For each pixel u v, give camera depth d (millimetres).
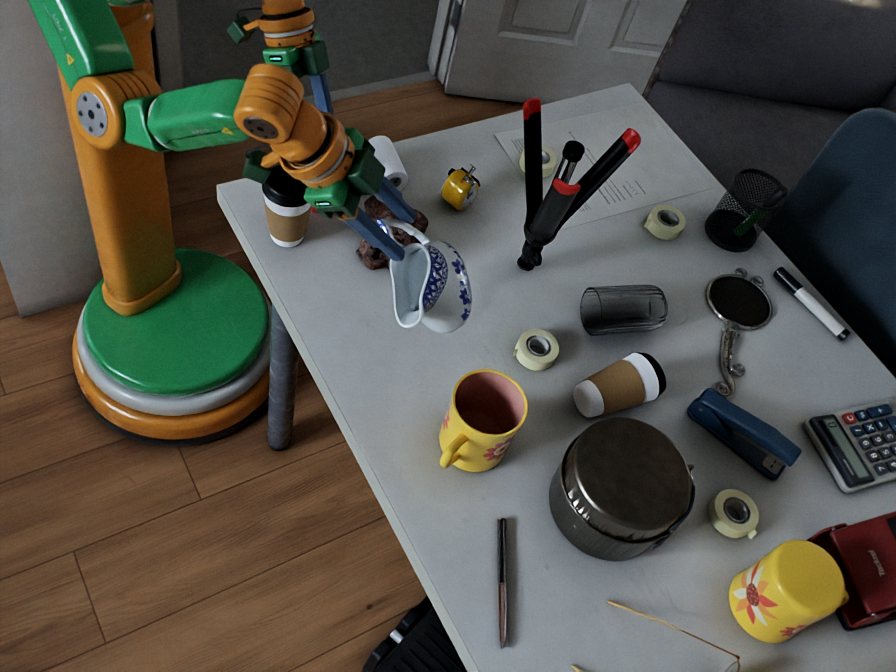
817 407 1167
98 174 1386
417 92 2511
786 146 1871
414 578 1683
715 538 1025
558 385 1108
